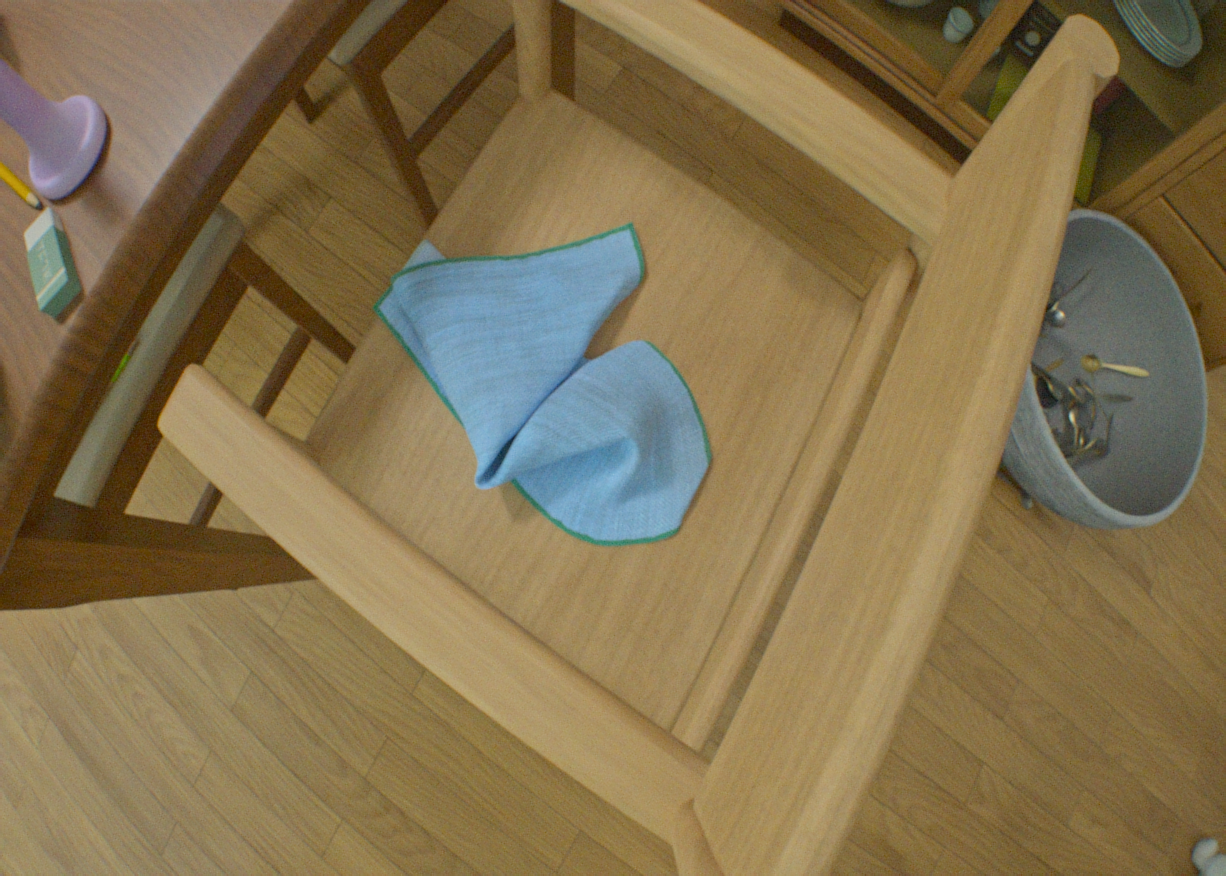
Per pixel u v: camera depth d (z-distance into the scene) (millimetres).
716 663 331
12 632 863
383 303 449
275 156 1023
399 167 814
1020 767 916
